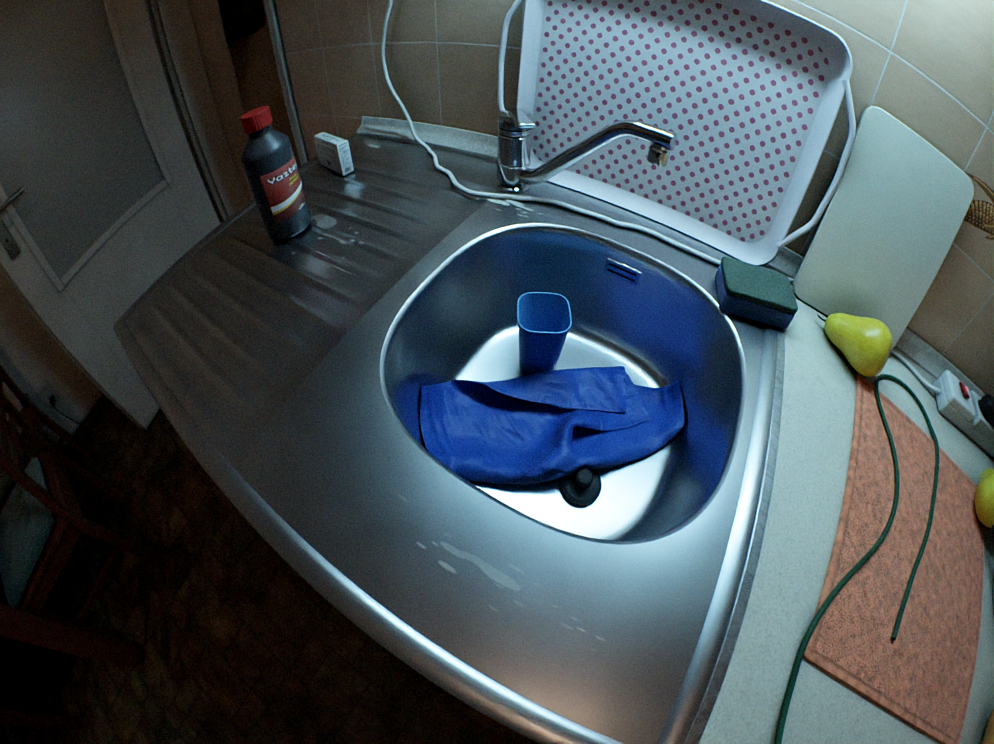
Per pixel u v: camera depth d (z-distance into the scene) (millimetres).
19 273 502
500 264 495
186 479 1095
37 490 451
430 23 451
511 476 430
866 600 214
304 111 700
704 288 419
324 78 609
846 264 358
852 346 339
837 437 308
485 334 547
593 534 411
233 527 1027
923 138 224
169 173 969
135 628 768
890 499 264
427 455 297
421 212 489
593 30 366
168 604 845
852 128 266
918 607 200
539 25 388
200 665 766
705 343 435
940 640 175
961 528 234
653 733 188
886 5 157
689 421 458
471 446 461
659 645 222
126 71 603
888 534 244
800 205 390
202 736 640
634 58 370
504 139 452
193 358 346
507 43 436
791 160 349
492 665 216
